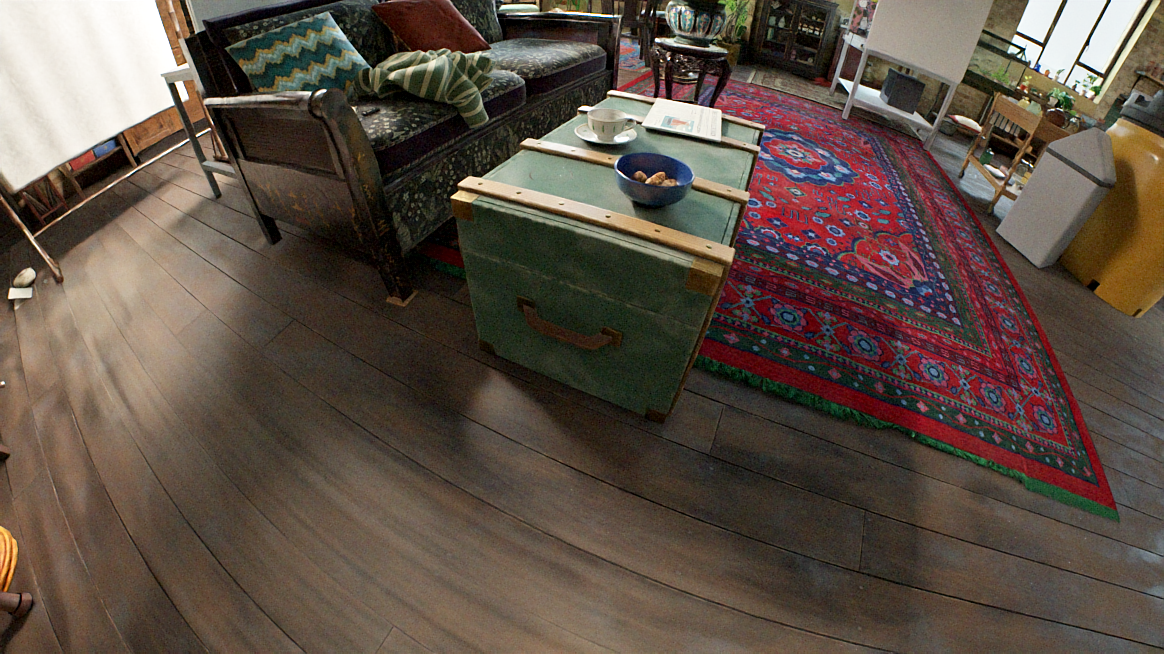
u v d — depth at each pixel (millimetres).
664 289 626
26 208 1601
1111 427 811
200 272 1220
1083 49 2411
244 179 1120
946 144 3099
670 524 736
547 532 721
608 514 750
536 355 910
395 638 556
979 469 772
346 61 1037
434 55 1094
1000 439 820
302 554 635
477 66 1102
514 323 865
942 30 2006
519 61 1394
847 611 587
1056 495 676
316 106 668
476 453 830
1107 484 662
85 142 1161
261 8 893
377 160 897
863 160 2206
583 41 1879
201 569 565
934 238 1583
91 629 407
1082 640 418
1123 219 1193
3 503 503
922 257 1447
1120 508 609
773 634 574
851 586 621
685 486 793
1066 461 740
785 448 851
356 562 643
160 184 1851
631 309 687
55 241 1442
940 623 533
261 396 880
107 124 1232
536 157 818
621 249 612
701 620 603
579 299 727
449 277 1219
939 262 1434
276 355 975
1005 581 561
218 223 1463
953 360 1034
